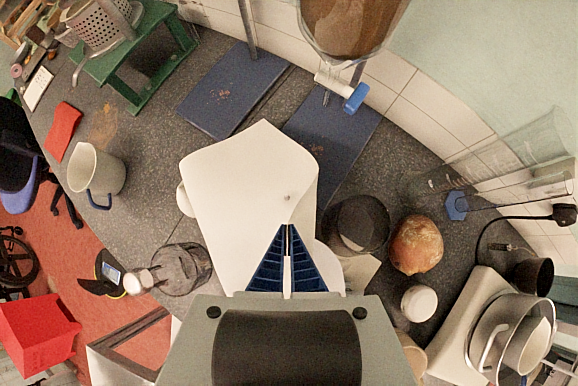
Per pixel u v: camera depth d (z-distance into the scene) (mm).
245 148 340
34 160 757
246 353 52
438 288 361
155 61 444
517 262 359
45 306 934
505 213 362
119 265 1103
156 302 1142
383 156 398
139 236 385
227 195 296
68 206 1121
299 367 50
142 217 390
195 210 311
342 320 62
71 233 1208
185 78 432
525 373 163
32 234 1211
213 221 292
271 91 421
